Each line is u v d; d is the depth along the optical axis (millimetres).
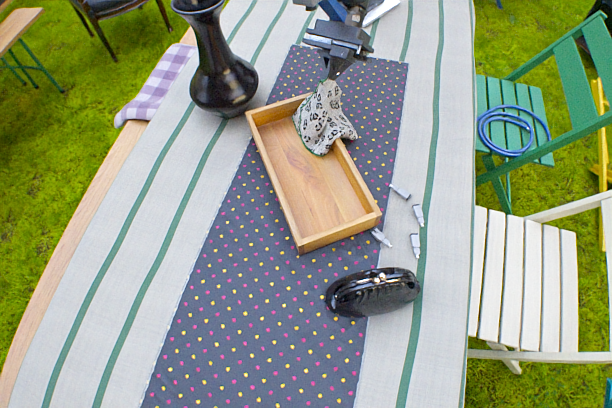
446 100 741
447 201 618
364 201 584
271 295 541
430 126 707
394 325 518
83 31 2129
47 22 2188
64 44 2070
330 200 610
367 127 705
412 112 726
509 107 1145
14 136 1686
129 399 465
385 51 823
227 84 632
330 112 657
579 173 1528
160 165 663
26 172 1566
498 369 1136
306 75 781
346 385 478
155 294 542
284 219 605
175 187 639
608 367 1126
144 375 482
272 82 772
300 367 490
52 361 484
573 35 990
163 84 1186
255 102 742
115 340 506
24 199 1498
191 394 471
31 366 476
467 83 762
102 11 1652
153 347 502
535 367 1147
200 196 629
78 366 485
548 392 1100
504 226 933
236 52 824
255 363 493
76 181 1522
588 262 1328
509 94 1181
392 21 884
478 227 932
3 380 718
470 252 573
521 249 899
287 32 860
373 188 635
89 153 1608
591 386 1096
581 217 1419
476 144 1071
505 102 1161
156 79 1193
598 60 865
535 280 857
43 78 1912
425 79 775
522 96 1178
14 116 1766
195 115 725
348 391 474
